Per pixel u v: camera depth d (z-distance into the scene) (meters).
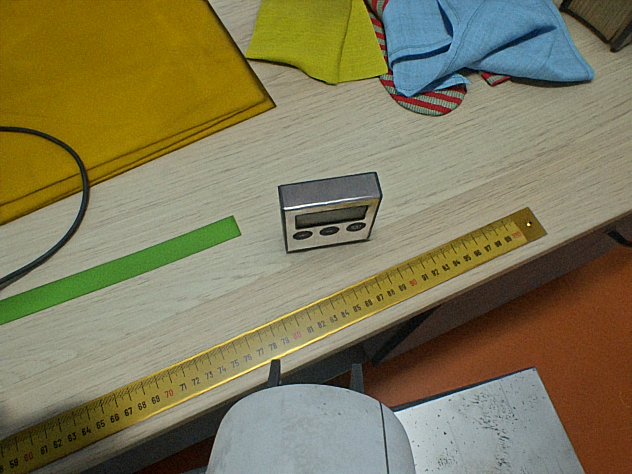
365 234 0.352
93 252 0.361
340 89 0.429
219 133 0.407
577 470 0.353
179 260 0.359
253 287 0.351
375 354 1.048
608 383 1.191
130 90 0.419
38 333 0.335
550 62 0.429
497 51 0.426
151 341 0.333
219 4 0.472
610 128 0.414
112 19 0.455
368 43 0.446
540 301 1.279
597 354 1.221
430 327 0.800
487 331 1.244
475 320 1.255
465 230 0.372
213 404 0.318
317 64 0.426
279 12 0.457
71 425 0.309
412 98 0.420
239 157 0.397
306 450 0.141
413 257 0.362
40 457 0.301
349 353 1.120
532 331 1.245
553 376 1.197
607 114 0.421
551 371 1.203
